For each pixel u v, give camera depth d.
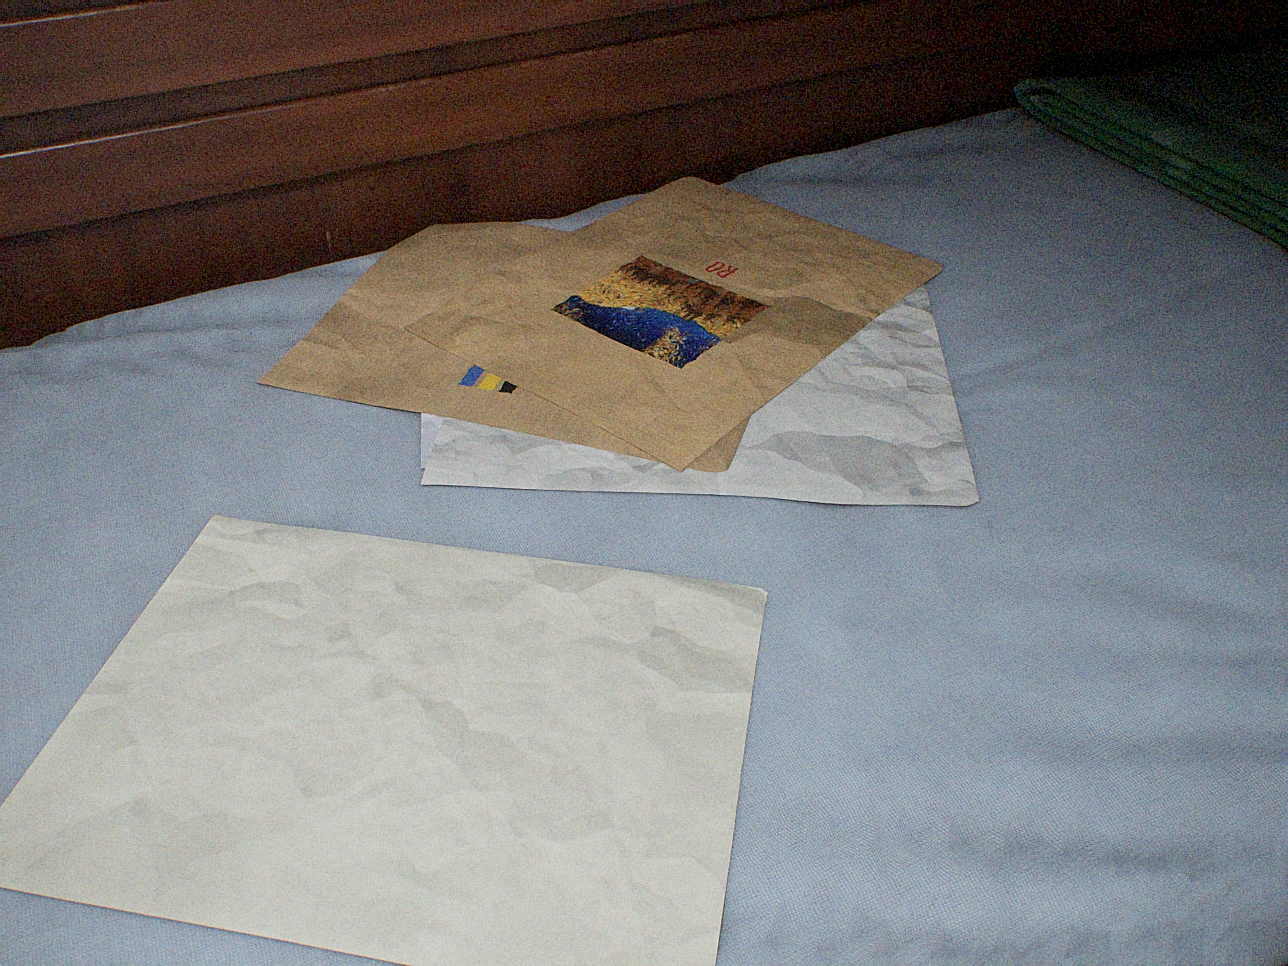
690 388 0.640
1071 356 0.675
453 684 0.477
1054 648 0.497
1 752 0.452
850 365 0.659
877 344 0.676
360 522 0.561
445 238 0.791
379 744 0.452
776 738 0.459
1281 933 0.419
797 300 0.715
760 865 0.414
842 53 0.907
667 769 0.446
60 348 0.686
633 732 0.459
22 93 0.652
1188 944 0.402
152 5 0.655
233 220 0.765
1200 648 0.496
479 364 0.668
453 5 0.737
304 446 0.609
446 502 0.572
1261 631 0.503
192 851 0.416
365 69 0.744
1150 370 0.664
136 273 0.756
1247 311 0.716
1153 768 0.443
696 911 0.398
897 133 0.999
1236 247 0.777
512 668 0.485
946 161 0.898
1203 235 0.791
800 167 0.901
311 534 0.552
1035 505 0.566
